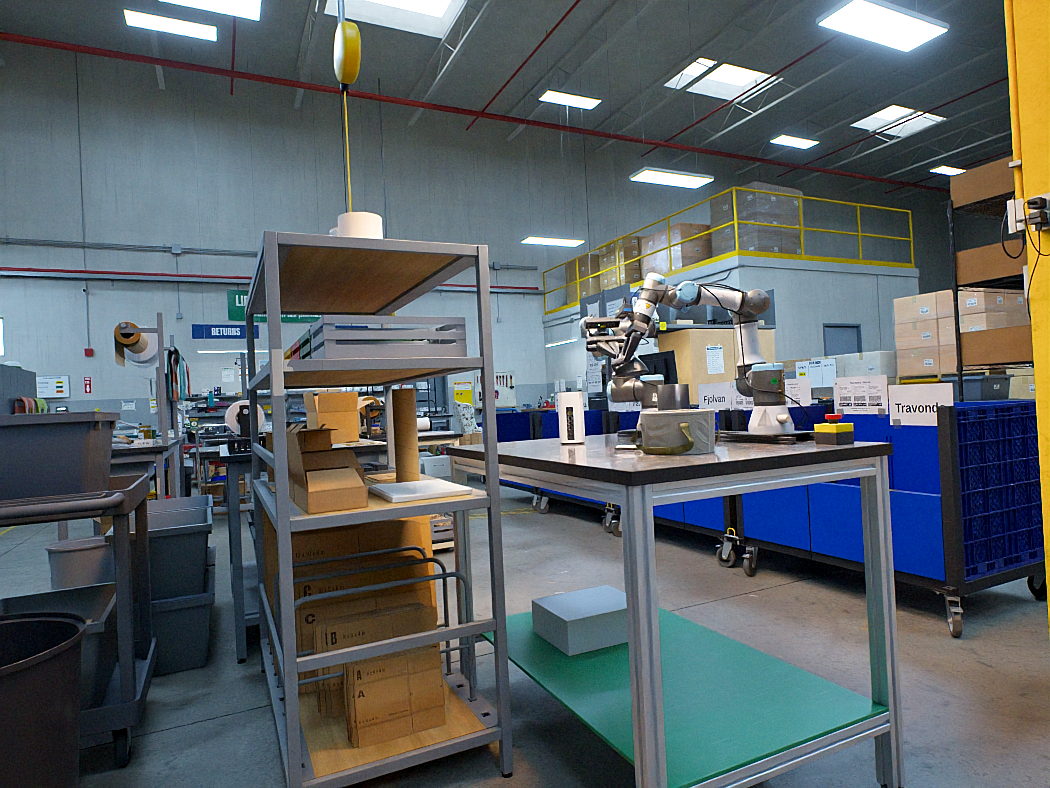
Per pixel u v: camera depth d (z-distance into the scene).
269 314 1.552
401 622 2.032
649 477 1.310
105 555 3.420
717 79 14.743
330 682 1.912
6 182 10.978
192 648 2.669
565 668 1.943
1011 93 2.051
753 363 1.966
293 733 1.547
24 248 11.059
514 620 2.395
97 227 11.534
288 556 1.554
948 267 22.588
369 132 13.744
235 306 12.468
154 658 2.337
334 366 1.619
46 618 1.563
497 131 15.071
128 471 3.813
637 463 1.443
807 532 3.243
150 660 2.214
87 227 11.468
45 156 11.230
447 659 2.168
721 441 1.969
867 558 1.651
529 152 15.426
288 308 2.612
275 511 1.717
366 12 11.261
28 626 1.557
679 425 1.592
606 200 16.355
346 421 3.235
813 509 3.205
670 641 2.115
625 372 1.976
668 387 1.918
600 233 16.244
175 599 2.616
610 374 6.518
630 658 1.339
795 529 3.310
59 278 11.264
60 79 11.360
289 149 13.017
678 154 17.428
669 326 6.268
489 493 1.796
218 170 12.431
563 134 15.857
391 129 13.957
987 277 3.914
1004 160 3.801
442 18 11.818
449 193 14.499
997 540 2.742
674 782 1.345
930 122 17.191
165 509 3.569
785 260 10.065
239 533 2.720
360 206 13.611
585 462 1.526
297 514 1.647
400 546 2.480
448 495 1.828
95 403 11.439
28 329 11.049
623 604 2.170
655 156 17.083
